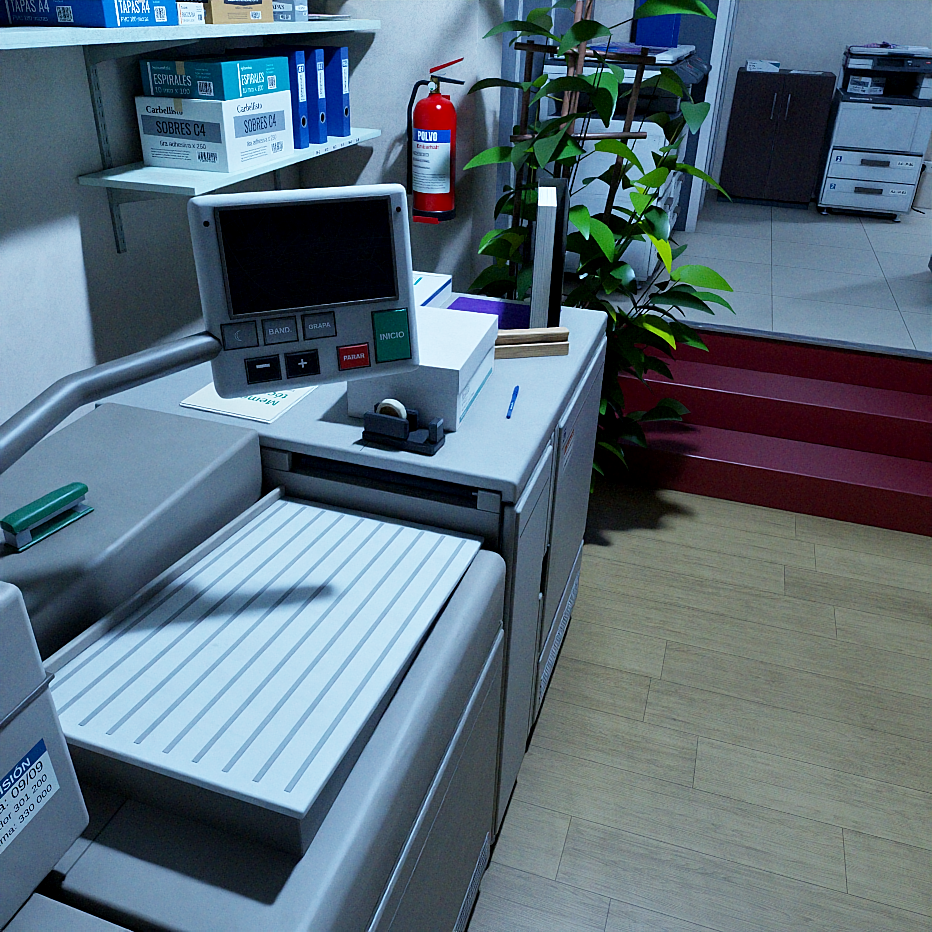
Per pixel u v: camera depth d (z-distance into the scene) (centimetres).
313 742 99.2
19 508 129.8
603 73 237.6
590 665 257.5
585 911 187.1
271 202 108.8
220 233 106.9
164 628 118.6
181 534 137.4
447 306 226.3
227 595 127.6
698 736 233.2
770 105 572.6
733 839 204.2
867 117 546.6
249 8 204.5
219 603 125.4
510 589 157.2
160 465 142.8
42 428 90.7
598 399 232.9
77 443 149.0
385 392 160.9
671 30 427.5
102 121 206.8
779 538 321.6
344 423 162.9
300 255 111.9
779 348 368.1
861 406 345.2
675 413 287.2
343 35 278.2
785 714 241.2
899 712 242.6
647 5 238.9
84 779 102.2
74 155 201.5
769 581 297.3
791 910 188.1
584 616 278.1
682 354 383.5
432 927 139.2
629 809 211.4
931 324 384.8
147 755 95.4
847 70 587.0
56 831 85.9
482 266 316.2
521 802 212.6
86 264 212.0
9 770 77.8
